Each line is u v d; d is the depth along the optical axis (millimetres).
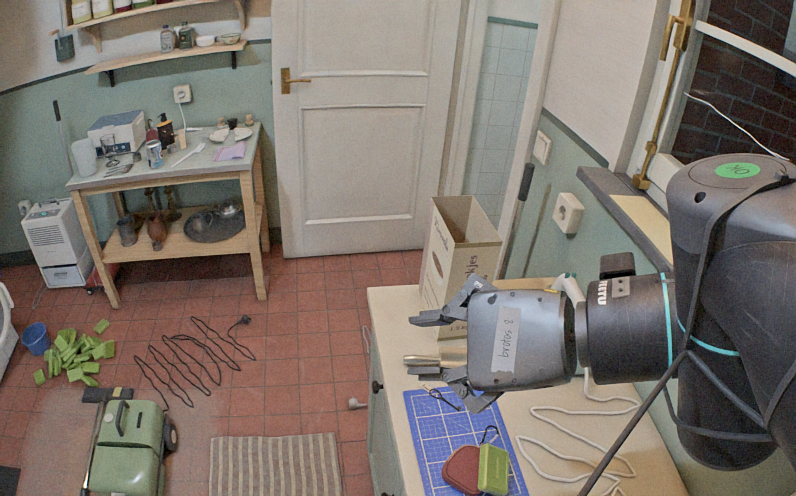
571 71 1061
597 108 978
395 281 2467
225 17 1745
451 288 893
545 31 1119
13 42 1448
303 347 2067
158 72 1839
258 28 1819
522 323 416
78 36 1578
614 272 391
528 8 1934
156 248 2009
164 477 1485
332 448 1674
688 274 221
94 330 1987
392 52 1900
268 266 2489
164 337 2026
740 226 173
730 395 199
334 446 1682
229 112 2072
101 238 2367
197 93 1965
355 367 2003
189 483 1487
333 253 2587
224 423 1715
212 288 2319
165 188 2120
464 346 984
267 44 1883
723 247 188
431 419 834
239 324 2141
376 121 2121
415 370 475
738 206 174
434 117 2158
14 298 2093
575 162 1115
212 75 1923
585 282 1120
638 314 337
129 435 1385
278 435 1704
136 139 1821
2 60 1483
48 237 1967
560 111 1152
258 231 2189
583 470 757
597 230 1048
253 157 2018
